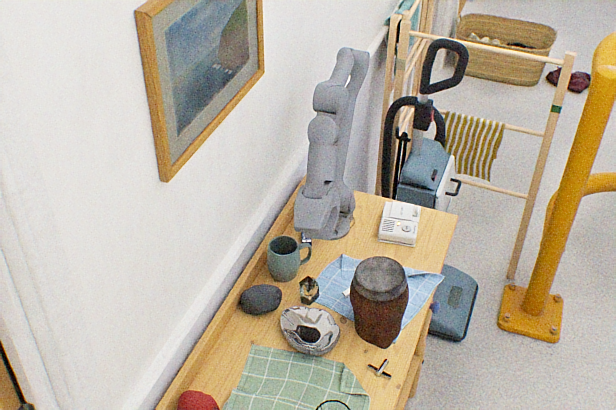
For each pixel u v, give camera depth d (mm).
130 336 1273
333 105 1567
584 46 4506
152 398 1427
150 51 1074
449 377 2499
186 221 1382
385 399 1484
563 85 2308
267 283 1738
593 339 2646
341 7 2027
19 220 890
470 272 2908
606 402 2431
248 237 1681
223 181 1510
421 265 1798
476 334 2653
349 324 1642
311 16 1798
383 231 1843
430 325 2608
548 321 2667
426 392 2448
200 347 1519
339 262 1799
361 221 1926
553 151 3593
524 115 3853
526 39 4271
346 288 1729
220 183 1497
